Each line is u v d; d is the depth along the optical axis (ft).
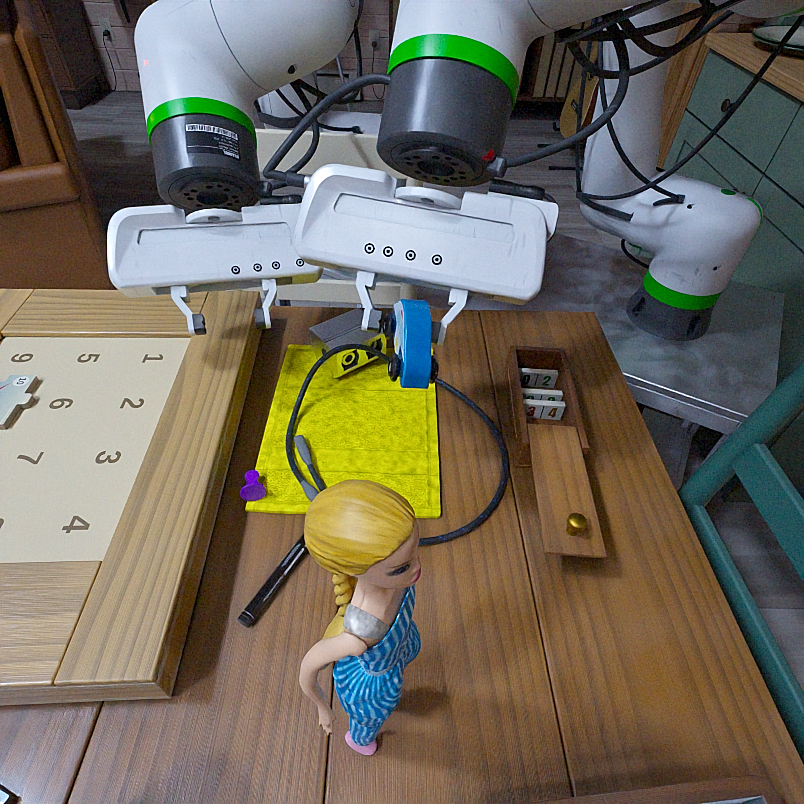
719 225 2.791
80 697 1.234
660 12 2.239
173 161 1.578
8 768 1.181
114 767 1.185
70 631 1.235
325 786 1.183
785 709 1.713
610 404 2.033
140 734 1.229
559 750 1.229
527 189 1.341
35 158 5.229
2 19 5.012
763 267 4.138
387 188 1.308
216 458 1.621
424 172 1.413
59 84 10.712
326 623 1.416
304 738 1.231
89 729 1.235
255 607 1.405
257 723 1.249
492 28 1.190
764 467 1.854
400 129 1.235
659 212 2.947
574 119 9.423
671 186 2.933
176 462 1.584
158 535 1.413
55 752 1.202
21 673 1.170
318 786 1.169
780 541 1.770
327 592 1.476
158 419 1.737
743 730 1.272
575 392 1.882
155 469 1.564
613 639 1.409
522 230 1.308
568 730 1.258
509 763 1.208
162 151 1.599
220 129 1.604
